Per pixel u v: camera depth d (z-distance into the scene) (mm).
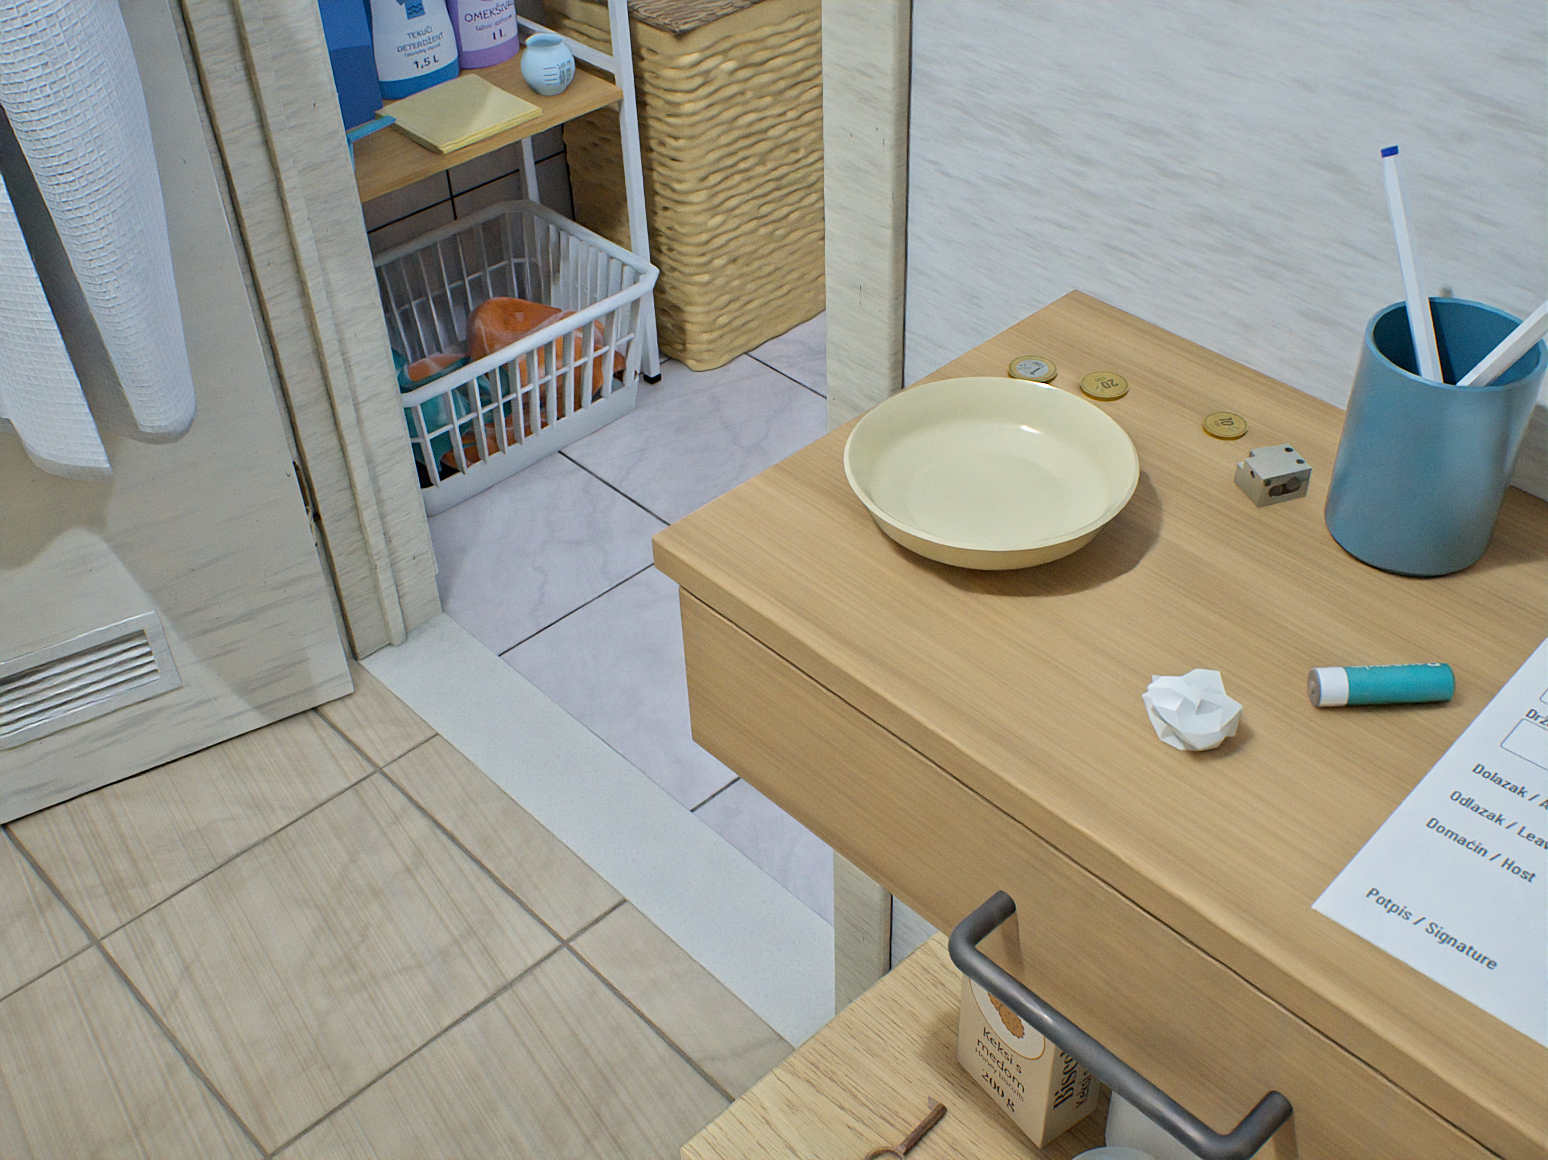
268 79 1538
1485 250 664
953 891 650
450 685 1937
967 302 902
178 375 1433
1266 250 742
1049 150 808
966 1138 965
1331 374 747
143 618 1722
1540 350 619
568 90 2113
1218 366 779
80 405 1337
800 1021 1572
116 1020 1595
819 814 702
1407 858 551
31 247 1394
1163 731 592
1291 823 565
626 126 2149
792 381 2404
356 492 1841
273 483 1712
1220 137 732
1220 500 702
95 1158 1484
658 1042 1559
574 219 2533
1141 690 616
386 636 1987
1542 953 521
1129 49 745
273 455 1694
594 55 2132
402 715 1902
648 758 1839
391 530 1915
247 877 1726
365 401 1803
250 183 1587
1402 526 644
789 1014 1578
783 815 1770
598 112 2278
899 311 939
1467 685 613
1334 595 654
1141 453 729
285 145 1581
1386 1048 503
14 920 1691
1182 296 790
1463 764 583
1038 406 721
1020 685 620
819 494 713
